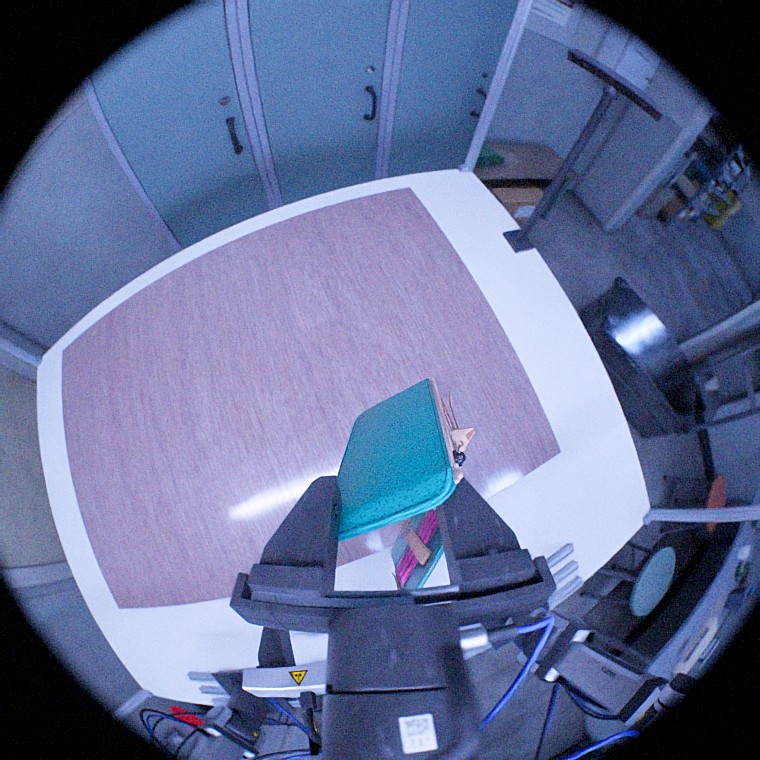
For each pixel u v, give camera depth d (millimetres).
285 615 101
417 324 540
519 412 515
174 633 348
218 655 351
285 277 545
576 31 332
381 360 518
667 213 1814
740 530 486
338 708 57
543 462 496
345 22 248
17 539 315
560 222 1641
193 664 330
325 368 507
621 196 1379
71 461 405
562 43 456
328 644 90
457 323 547
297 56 310
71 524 365
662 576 676
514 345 548
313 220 585
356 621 90
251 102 385
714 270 2012
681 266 1804
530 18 345
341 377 506
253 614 104
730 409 1024
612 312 1067
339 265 559
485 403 514
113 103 166
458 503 159
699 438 1351
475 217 625
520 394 523
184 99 285
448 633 87
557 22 316
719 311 1783
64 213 484
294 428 479
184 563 398
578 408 529
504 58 306
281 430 477
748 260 2165
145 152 346
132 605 345
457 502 159
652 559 699
